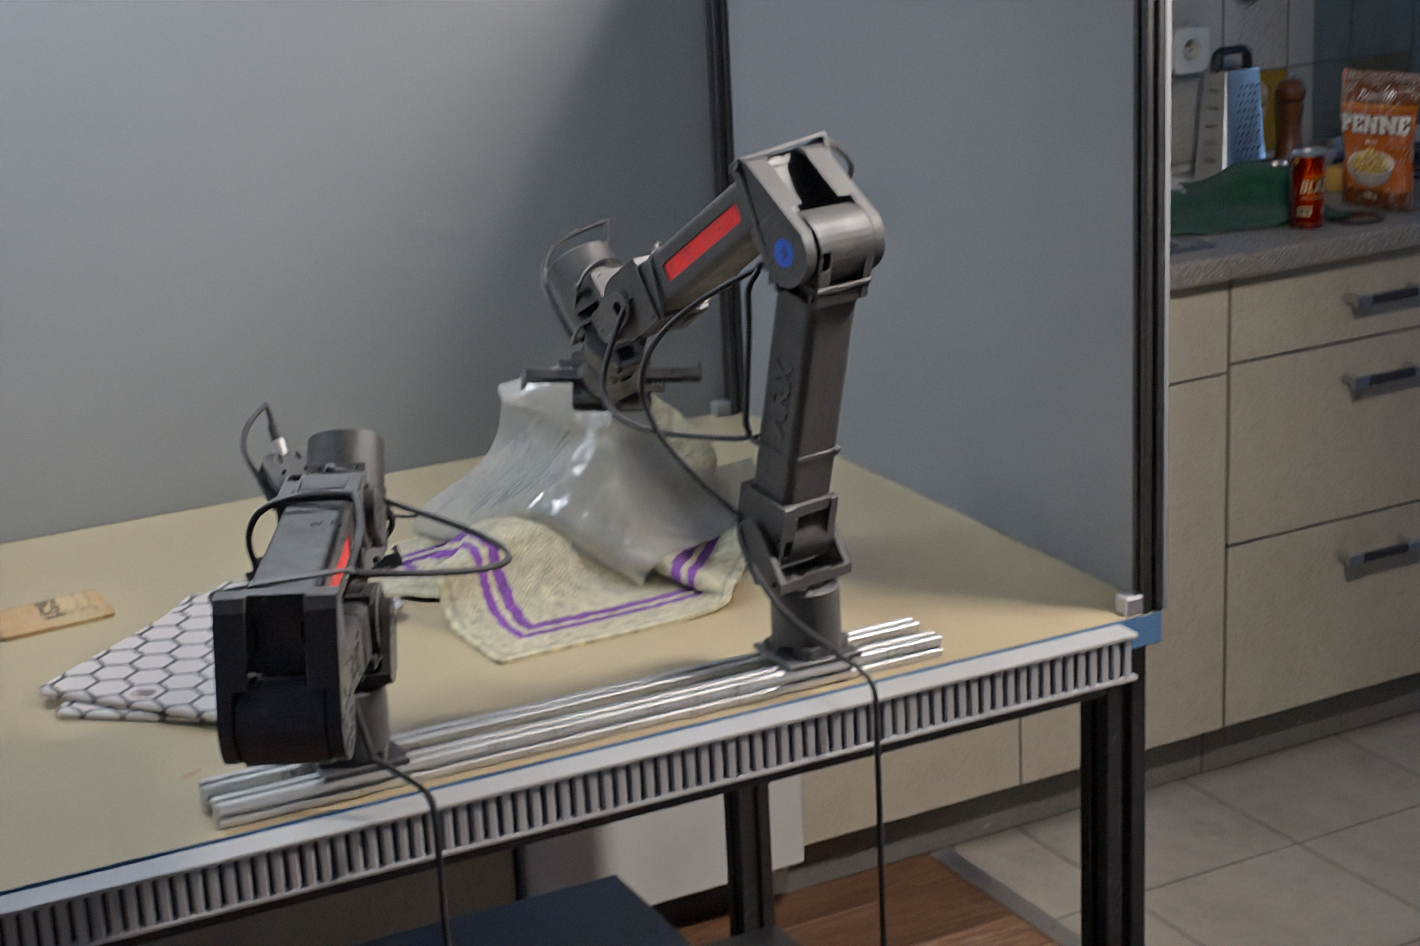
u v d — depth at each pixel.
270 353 2.636
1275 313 3.752
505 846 1.952
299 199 2.608
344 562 1.755
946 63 2.361
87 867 1.788
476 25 2.651
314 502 1.797
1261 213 3.898
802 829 3.527
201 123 2.540
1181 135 4.304
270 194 2.593
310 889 1.836
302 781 1.872
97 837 1.837
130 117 2.505
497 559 2.265
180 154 2.538
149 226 2.542
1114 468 2.222
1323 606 3.950
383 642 1.871
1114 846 2.248
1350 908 3.517
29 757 1.994
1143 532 2.163
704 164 2.819
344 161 2.621
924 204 2.445
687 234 2.034
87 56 2.471
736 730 1.982
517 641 2.185
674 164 2.801
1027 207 2.276
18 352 2.512
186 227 2.560
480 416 2.767
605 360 2.115
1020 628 2.165
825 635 2.045
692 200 2.823
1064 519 2.313
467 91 2.665
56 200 2.492
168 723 2.050
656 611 2.242
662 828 3.410
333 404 2.683
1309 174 3.746
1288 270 3.743
